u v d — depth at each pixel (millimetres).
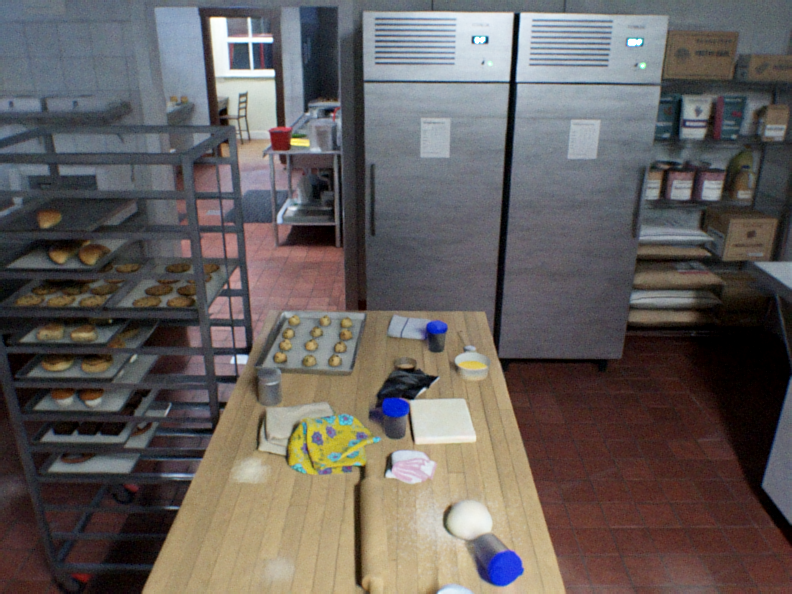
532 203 3523
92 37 3981
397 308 3752
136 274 1945
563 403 3676
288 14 9108
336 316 2550
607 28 3214
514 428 1870
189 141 9521
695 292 4130
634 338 4448
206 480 1646
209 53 9283
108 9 3922
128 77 4071
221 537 1462
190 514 1530
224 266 2409
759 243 4028
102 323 2233
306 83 9853
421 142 3404
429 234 3589
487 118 3358
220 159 2317
